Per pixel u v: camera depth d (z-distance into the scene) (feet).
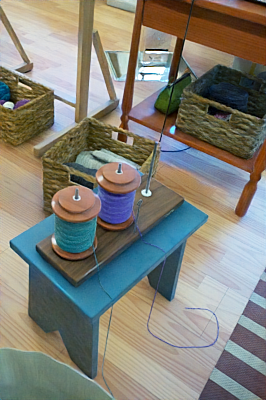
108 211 2.596
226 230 4.286
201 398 2.935
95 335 2.633
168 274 3.390
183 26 3.778
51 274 2.464
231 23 3.509
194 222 2.922
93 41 4.898
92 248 2.502
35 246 2.619
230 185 4.876
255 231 4.314
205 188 4.789
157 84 6.769
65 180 3.816
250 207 4.603
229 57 7.961
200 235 4.195
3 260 3.724
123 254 2.635
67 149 4.210
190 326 3.382
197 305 3.545
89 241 2.434
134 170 2.550
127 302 3.504
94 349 2.730
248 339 3.329
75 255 2.448
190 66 7.458
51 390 1.831
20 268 3.673
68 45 7.687
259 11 3.332
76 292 2.382
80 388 1.638
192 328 3.370
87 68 4.947
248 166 4.158
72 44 7.742
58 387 1.792
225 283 3.755
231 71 4.809
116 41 8.062
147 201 2.931
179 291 3.640
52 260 2.455
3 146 5.059
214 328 3.388
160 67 7.071
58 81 6.527
